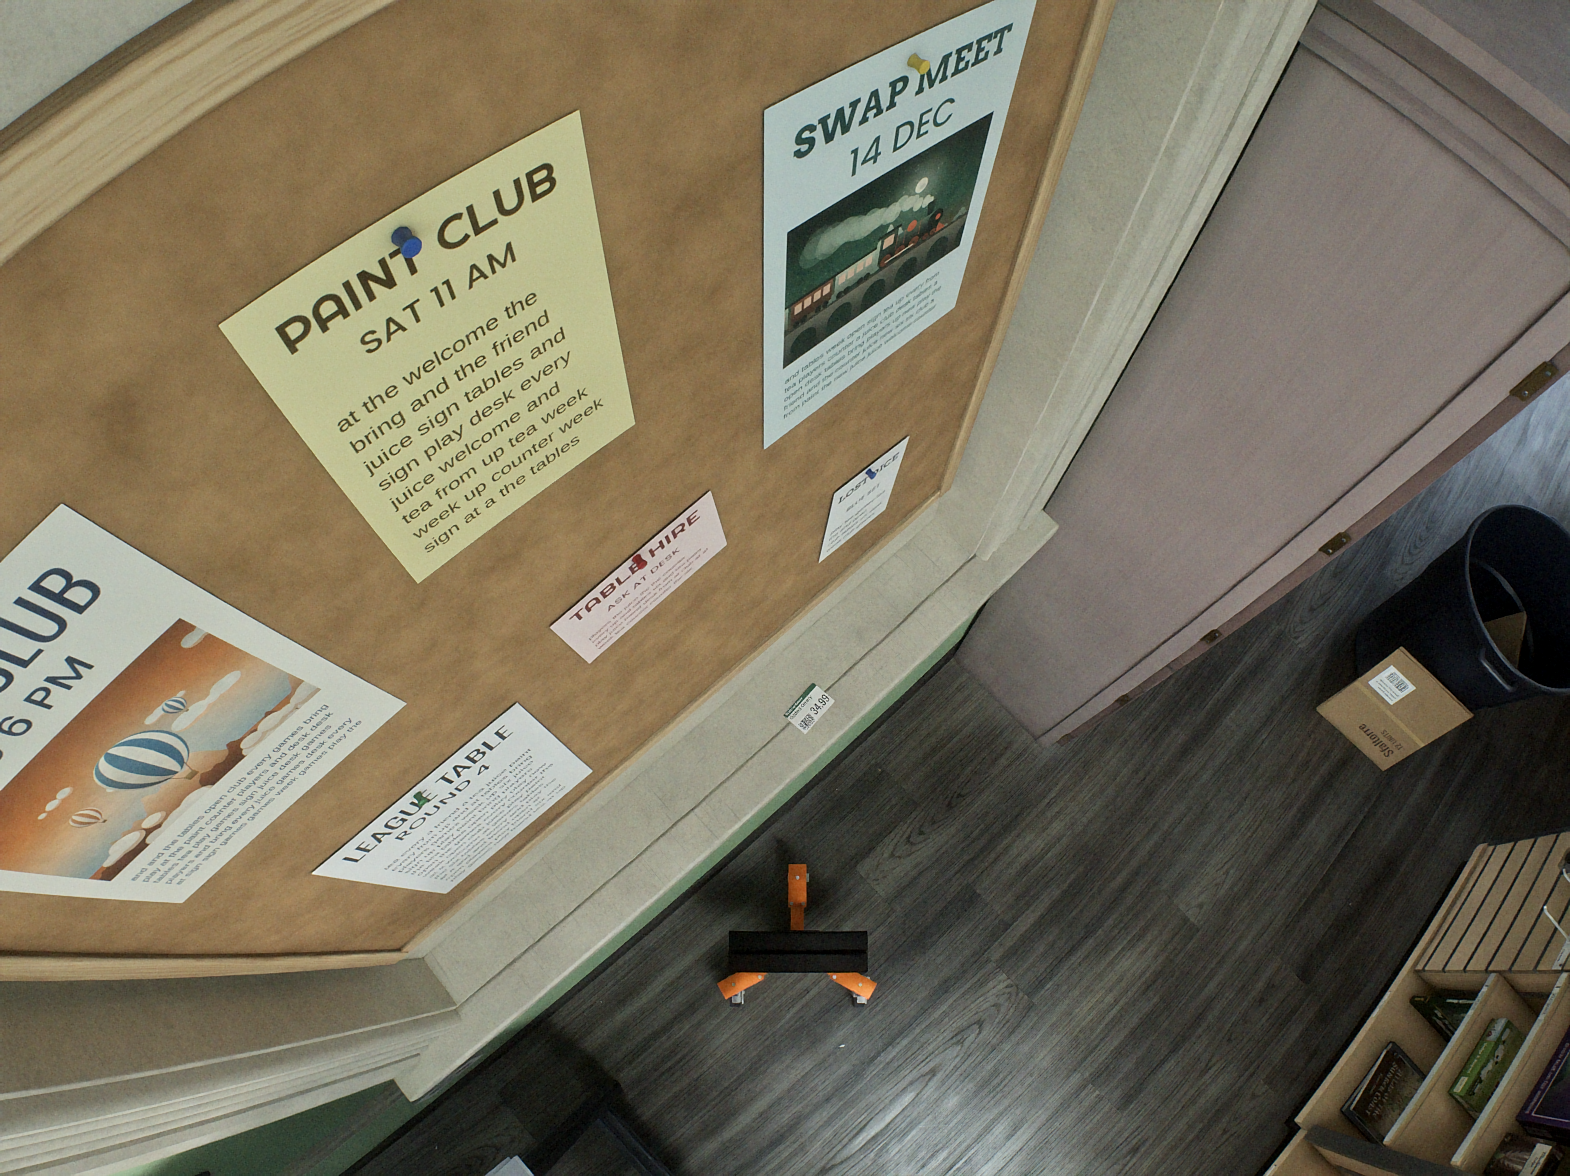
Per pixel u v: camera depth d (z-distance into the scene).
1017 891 1.950
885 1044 1.816
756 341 0.510
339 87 0.217
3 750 0.278
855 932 1.701
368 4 0.199
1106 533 1.296
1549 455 2.442
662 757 1.141
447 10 0.223
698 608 0.780
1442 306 0.627
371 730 0.503
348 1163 1.525
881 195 0.481
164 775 0.374
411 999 0.902
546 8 0.247
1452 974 1.590
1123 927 1.909
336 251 0.259
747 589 0.842
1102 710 1.697
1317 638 2.190
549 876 1.077
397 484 0.368
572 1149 1.713
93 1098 0.384
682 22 0.290
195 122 0.192
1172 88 0.517
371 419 0.327
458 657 0.523
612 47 0.278
